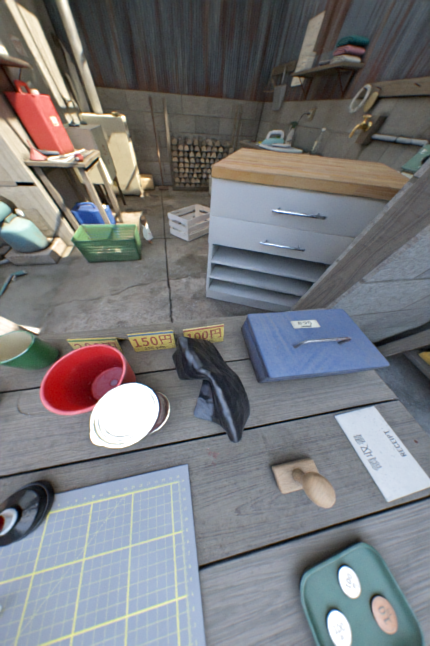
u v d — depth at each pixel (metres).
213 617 0.171
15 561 0.183
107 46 2.039
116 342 0.317
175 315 1.285
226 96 2.508
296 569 0.192
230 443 0.261
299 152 1.767
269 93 2.470
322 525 0.213
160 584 0.179
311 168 0.687
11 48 1.272
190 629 0.164
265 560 0.195
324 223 0.699
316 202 0.645
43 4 1.772
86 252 1.540
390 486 0.238
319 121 1.765
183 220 1.809
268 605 0.177
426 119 1.063
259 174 0.609
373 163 0.862
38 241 1.485
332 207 0.646
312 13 1.684
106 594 0.174
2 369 0.313
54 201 1.510
